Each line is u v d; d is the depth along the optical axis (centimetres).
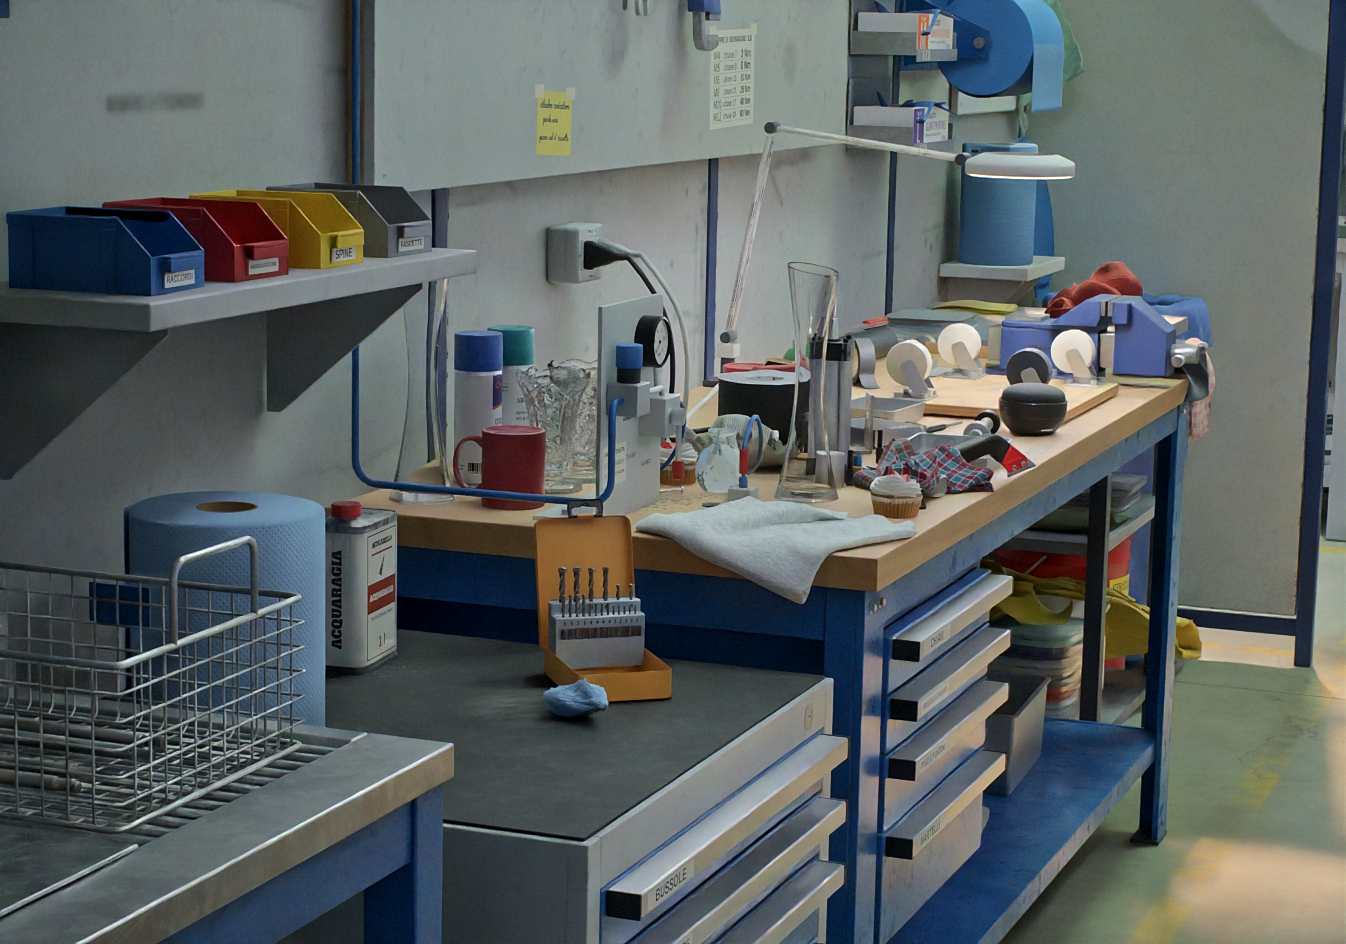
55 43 284.8
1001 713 496.4
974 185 597.2
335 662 313.7
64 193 288.4
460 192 376.7
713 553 325.6
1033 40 555.2
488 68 371.0
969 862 431.4
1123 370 477.7
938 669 353.5
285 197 309.8
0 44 275.9
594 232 408.1
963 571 373.6
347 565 311.5
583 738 287.9
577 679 301.8
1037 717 486.8
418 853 225.6
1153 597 511.1
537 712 298.3
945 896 414.4
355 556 311.1
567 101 396.4
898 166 568.0
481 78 369.2
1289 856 505.6
